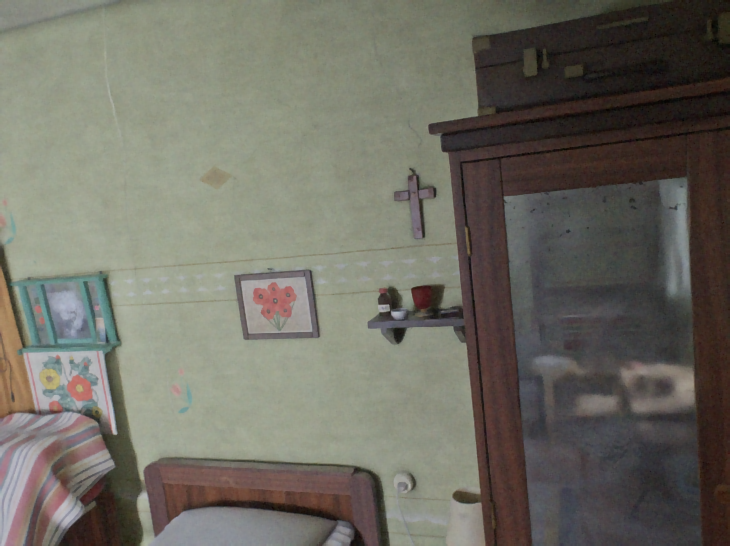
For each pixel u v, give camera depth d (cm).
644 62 111.8
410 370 194.9
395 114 181.6
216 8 194.3
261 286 206.5
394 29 177.2
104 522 228.1
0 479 199.8
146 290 223.6
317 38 185.2
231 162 202.5
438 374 192.0
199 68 200.1
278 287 204.4
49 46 218.0
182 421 229.1
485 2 167.8
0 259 244.4
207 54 198.3
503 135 111.6
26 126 227.9
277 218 200.7
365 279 194.3
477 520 174.4
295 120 192.4
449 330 188.2
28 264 240.1
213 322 216.4
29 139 228.6
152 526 243.6
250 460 222.0
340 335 200.8
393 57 178.7
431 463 198.4
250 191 202.2
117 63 210.1
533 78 117.5
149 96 208.3
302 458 214.4
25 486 194.7
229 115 199.6
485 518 128.0
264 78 193.2
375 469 205.6
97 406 230.8
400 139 182.4
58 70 218.6
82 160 222.4
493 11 167.5
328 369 204.6
